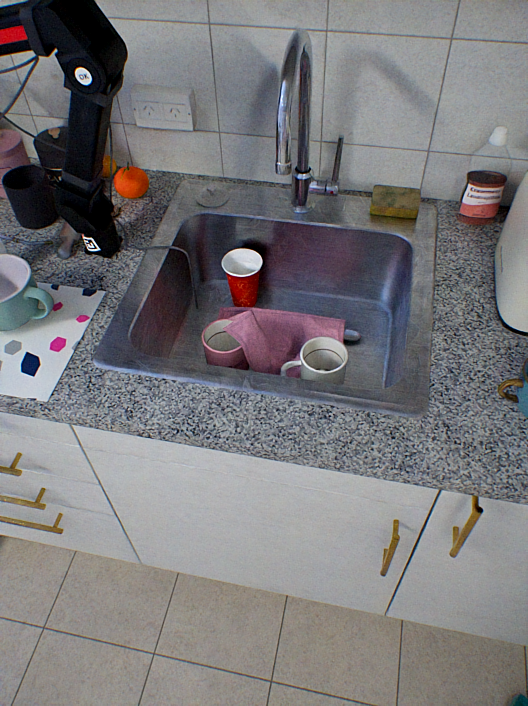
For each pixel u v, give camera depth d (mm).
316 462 832
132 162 1268
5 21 791
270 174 1217
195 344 1181
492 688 1429
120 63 835
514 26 919
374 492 946
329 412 867
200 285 1281
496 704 1408
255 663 1479
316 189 1116
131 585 1608
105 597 1590
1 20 792
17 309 932
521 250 876
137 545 1385
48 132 1153
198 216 1175
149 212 1177
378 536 1068
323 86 1054
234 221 1173
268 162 1197
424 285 1022
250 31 1009
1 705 1437
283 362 1142
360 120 1088
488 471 800
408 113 1059
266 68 1051
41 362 941
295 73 818
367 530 1059
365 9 945
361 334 1184
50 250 1113
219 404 882
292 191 1137
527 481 789
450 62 979
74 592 1601
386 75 1017
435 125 1065
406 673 1455
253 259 1196
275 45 1018
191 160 1232
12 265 986
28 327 989
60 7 756
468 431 840
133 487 1134
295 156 1173
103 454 1051
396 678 1448
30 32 790
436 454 819
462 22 930
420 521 989
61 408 886
